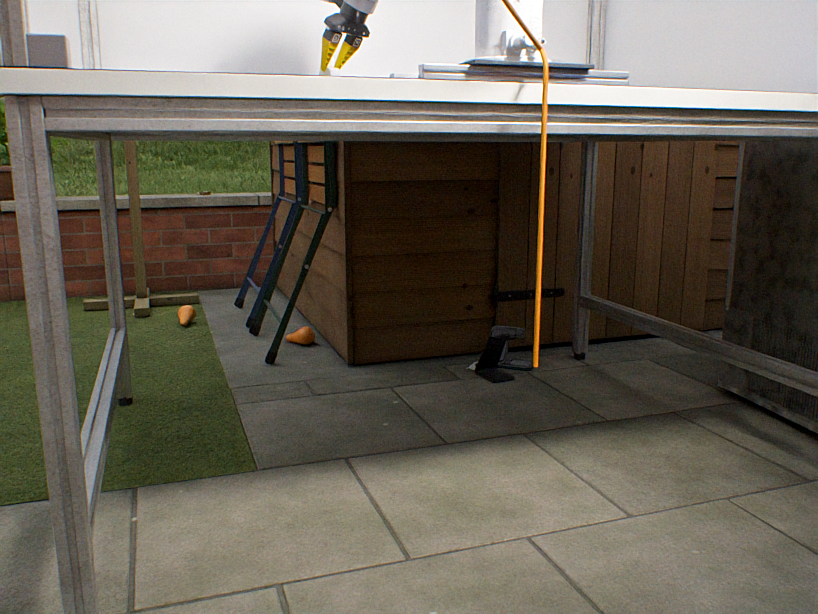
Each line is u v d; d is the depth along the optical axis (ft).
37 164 2.705
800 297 5.894
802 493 4.916
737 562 4.088
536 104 3.269
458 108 3.182
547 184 8.036
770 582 3.895
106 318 9.986
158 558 4.126
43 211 2.744
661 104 3.464
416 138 6.946
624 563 4.083
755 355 5.581
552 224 8.157
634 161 8.346
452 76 3.151
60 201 10.982
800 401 5.942
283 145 10.732
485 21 3.342
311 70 6.664
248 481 5.091
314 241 7.719
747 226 6.464
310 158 8.631
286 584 3.889
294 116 2.995
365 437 5.879
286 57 6.572
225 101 2.871
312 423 6.176
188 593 3.801
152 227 11.557
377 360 7.847
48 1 4.176
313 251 7.737
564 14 7.338
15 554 4.159
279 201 10.486
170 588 3.844
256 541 4.312
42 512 4.645
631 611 3.656
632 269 8.636
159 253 11.671
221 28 6.349
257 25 6.438
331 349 8.444
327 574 4.000
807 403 5.874
